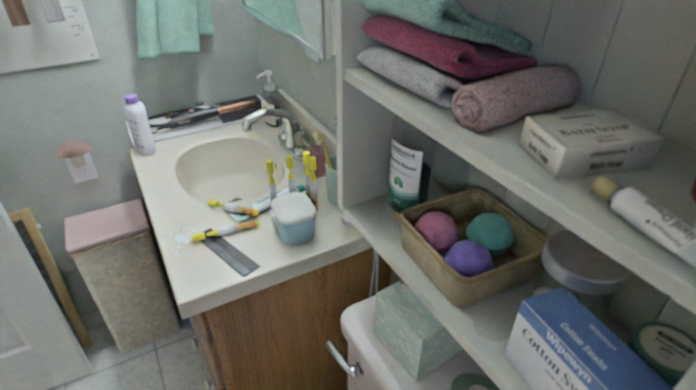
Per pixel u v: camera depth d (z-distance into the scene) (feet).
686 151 1.375
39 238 4.825
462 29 1.496
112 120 4.650
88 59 4.244
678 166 1.305
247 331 3.141
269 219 3.319
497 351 1.699
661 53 1.396
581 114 1.362
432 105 1.664
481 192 2.221
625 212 1.071
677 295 0.954
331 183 3.337
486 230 1.982
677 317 1.589
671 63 1.379
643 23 1.417
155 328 5.549
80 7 4.007
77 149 4.512
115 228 4.700
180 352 5.533
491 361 1.664
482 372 2.497
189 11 4.206
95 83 4.398
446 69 1.538
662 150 1.381
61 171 4.668
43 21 3.932
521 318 1.527
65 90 4.306
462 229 2.255
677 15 1.329
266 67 4.902
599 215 1.121
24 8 3.695
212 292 2.754
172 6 4.093
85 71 4.305
